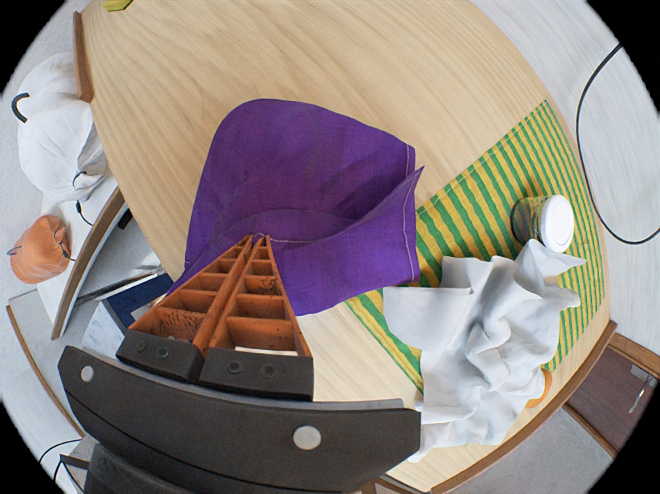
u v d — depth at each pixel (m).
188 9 0.177
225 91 0.199
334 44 0.193
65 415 0.294
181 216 0.216
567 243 0.154
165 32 0.182
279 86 0.200
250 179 0.148
